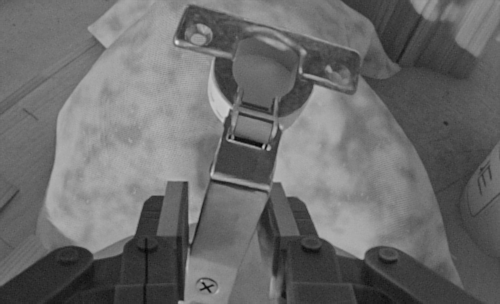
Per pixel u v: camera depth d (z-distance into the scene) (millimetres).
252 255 268
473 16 343
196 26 146
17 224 253
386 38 372
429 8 337
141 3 312
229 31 146
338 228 262
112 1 1593
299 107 142
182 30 143
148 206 134
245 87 156
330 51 150
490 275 283
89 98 248
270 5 240
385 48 379
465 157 342
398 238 258
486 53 434
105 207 247
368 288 100
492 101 390
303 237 112
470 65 384
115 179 243
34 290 85
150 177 243
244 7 236
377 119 263
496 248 280
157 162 240
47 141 290
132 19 317
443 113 367
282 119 141
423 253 263
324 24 251
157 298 80
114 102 240
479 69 414
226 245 134
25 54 1382
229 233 130
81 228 247
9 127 291
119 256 108
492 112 380
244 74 158
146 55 236
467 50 374
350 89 146
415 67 395
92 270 97
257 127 127
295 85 145
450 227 301
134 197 247
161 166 241
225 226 129
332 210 255
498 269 286
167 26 235
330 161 247
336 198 251
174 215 122
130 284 90
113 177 243
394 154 265
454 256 288
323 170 248
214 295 145
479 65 418
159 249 104
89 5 1564
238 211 124
